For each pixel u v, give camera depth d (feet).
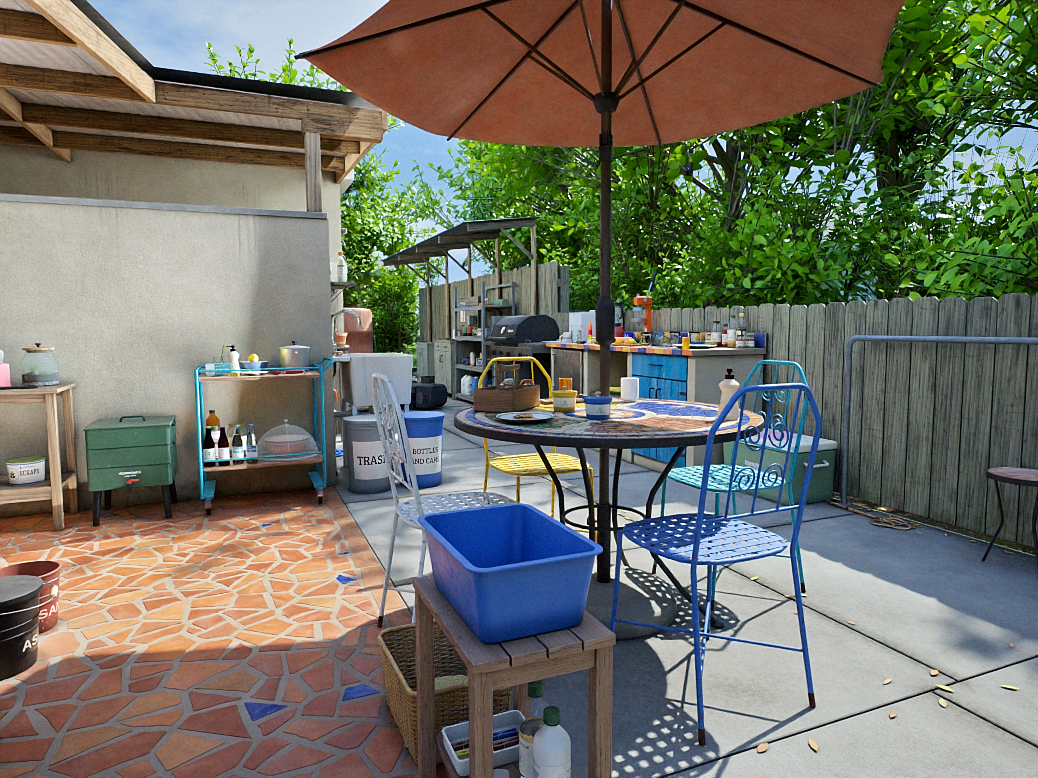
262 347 13.921
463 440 20.416
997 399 10.538
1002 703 6.150
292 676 6.692
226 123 15.945
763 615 8.034
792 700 6.216
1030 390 10.092
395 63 7.825
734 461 5.552
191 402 13.476
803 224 25.491
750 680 6.568
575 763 5.337
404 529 11.505
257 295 13.806
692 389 14.470
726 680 6.570
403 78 8.118
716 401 14.663
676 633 7.575
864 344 12.746
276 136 16.427
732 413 7.411
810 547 10.472
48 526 11.777
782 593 8.689
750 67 8.502
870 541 10.747
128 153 17.501
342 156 19.501
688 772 5.223
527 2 7.686
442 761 5.006
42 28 9.887
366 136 14.456
